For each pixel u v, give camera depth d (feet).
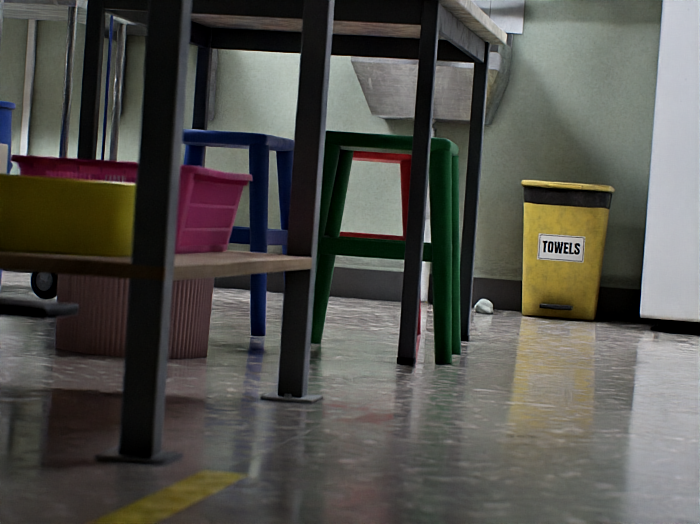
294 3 12.615
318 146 9.664
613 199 20.676
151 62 7.100
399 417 9.242
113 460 7.076
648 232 18.563
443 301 12.739
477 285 20.950
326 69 9.691
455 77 19.830
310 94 9.667
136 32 21.251
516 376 12.156
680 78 18.483
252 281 14.245
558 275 19.815
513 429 9.064
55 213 7.513
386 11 12.501
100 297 11.600
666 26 18.501
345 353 13.083
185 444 7.677
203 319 11.885
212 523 5.849
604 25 20.670
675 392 11.785
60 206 7.518
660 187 18.532
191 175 8.540
